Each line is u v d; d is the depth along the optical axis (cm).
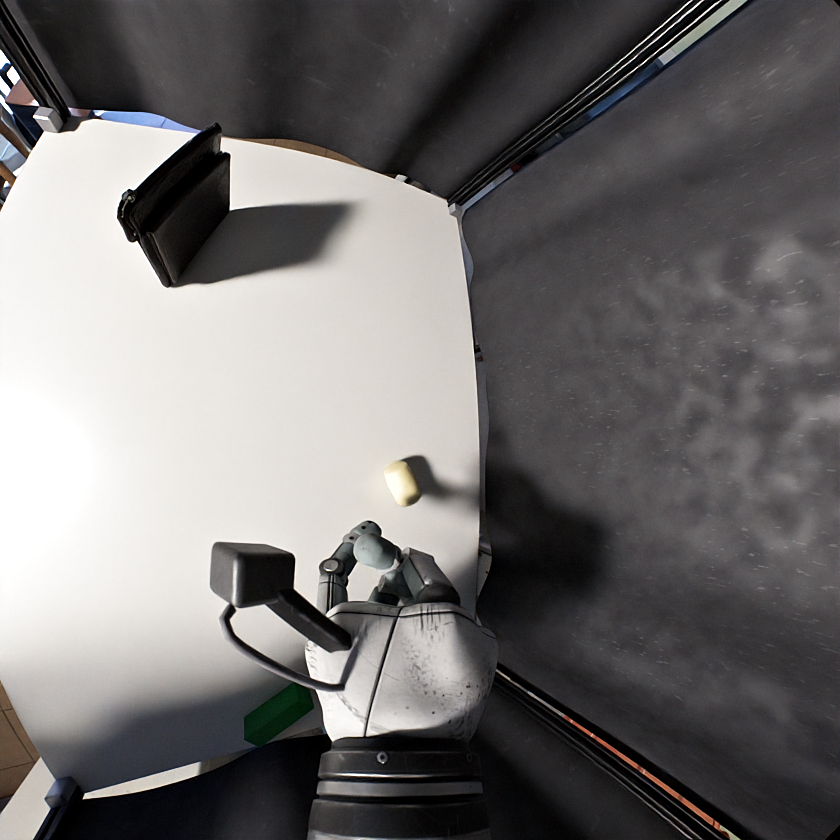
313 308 26.5
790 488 7.8
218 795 10.0
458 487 35.4
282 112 18.7
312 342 26.4
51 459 11.1
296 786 12.6
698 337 14.2
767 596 7.7
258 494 22.7
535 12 8.5
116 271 14.4
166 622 15.2
